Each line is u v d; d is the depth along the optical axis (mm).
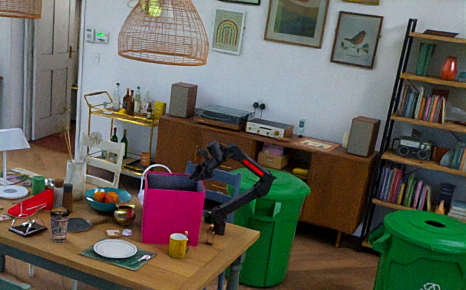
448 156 4579
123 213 2993
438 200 4876
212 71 5570
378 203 4828
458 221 3734
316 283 4353
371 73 4955
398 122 4961
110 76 6070
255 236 3098
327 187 4871
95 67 6121
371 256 4948
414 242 3429
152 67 5834
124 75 5995
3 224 2871
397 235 3514
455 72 4453
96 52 6070
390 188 4813
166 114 5899
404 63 4777
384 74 4913
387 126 4643
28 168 3722
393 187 4793
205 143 5253
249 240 3032
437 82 4409
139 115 5820
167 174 3021
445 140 4837
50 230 2868
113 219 3090
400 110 4622
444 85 4737
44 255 2658
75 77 8549
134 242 2848
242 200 2994
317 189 4911
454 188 4797
